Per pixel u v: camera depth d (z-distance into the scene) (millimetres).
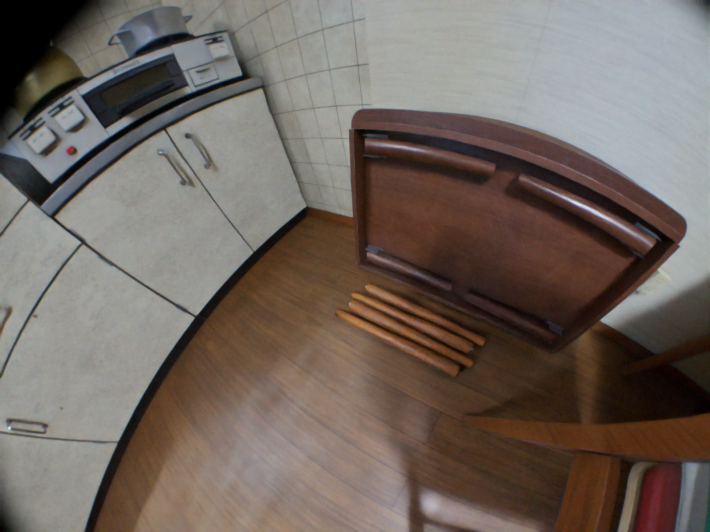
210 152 379
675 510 60
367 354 592
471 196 392
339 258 777
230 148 423
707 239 189
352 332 626
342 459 457
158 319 438
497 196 364
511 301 533
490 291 548
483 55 209
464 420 488
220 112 333
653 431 84
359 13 190
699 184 147
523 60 189
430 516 388
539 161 250
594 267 345
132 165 222
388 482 431
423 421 503
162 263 400
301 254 798
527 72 203
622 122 179
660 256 220
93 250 217
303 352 596
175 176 331
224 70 263
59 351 170
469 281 562
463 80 264
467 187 381
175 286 463
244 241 643
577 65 152
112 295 288
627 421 448
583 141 248
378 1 164
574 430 167
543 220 347
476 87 267
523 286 481
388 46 245
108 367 306
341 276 732
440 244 522
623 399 483
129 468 358
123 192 232
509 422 298
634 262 283
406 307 629
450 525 374
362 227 583
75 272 186
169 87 182
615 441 115
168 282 437
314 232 864
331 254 789
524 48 170
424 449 469
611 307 338
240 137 428
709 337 235
